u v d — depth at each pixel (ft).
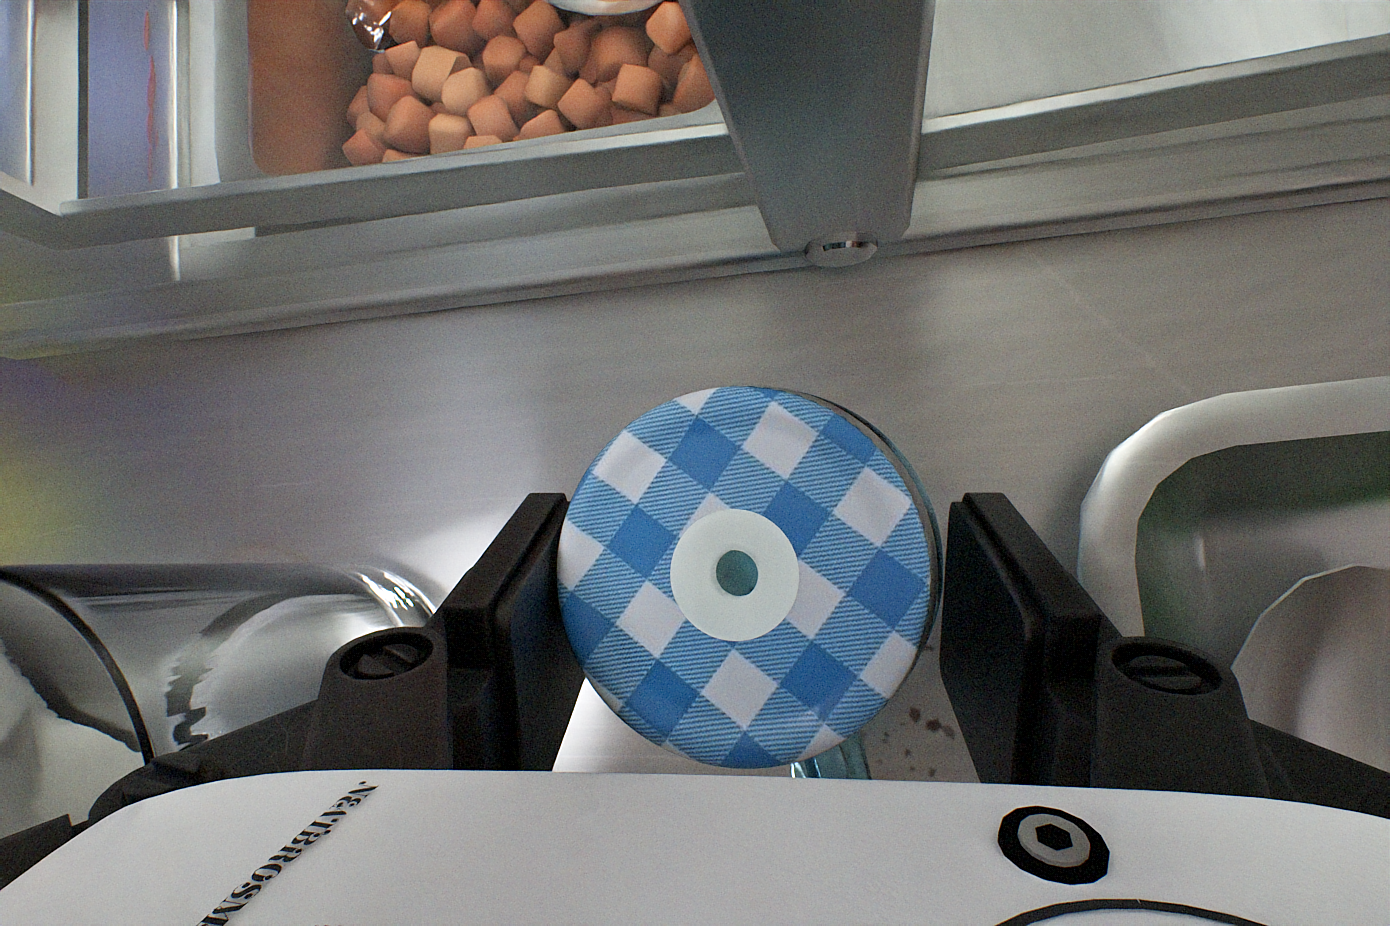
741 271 0.646
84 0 0.758
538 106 0.836
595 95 0.775
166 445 0.764
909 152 0.458
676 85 0.790
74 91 0.736
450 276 0.670
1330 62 0.495
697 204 0.671
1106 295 0.600
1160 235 0.595
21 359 0.807
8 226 0.673
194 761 0.252
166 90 0.792
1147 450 0.527
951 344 0.621
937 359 0.623
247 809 0.182
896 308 0.632
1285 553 0.559
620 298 0.680
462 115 0.855
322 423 0.731
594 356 0.681
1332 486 0.540
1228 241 0.586
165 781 0.248
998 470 0.608
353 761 0.232
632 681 0.359
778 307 0.651
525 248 0.658
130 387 0.777
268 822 0.177
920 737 0.607
